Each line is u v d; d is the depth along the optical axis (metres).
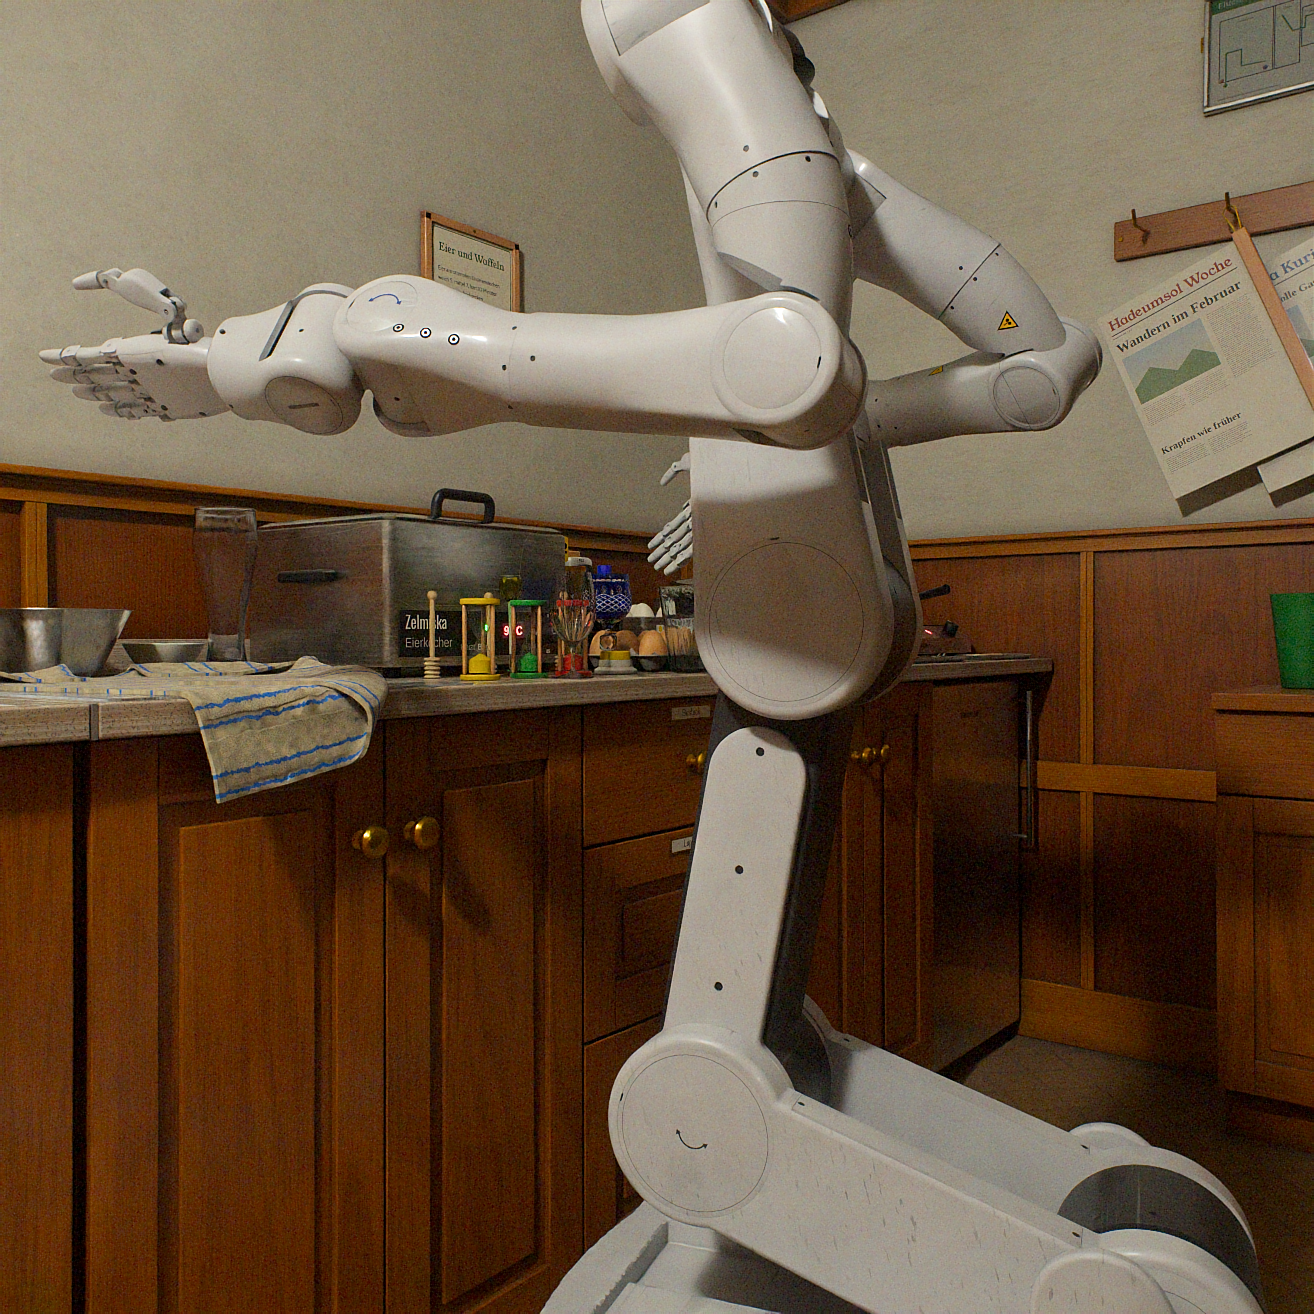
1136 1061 2.637
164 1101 1.086
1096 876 2.707
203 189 1.869
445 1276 1.344
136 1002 1.057
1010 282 1.229
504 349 0.862
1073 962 2.740
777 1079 1.003
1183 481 2.517
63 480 1.673
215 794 1.114
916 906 2.265
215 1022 1.119
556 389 0.851
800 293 0.793
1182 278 2.515
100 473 1.705
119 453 1.764
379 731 1.262
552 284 2.484
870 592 0.950
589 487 2.577
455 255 2.263
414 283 0.903
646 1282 1.164
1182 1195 0.979
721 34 0.801
